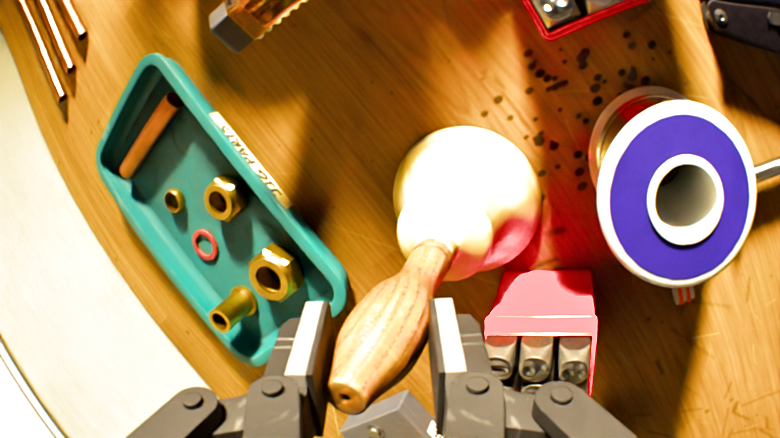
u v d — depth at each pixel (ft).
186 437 0.282
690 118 0.460
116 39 1.000
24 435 0.711
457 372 0.353
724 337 0.744
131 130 1.066
